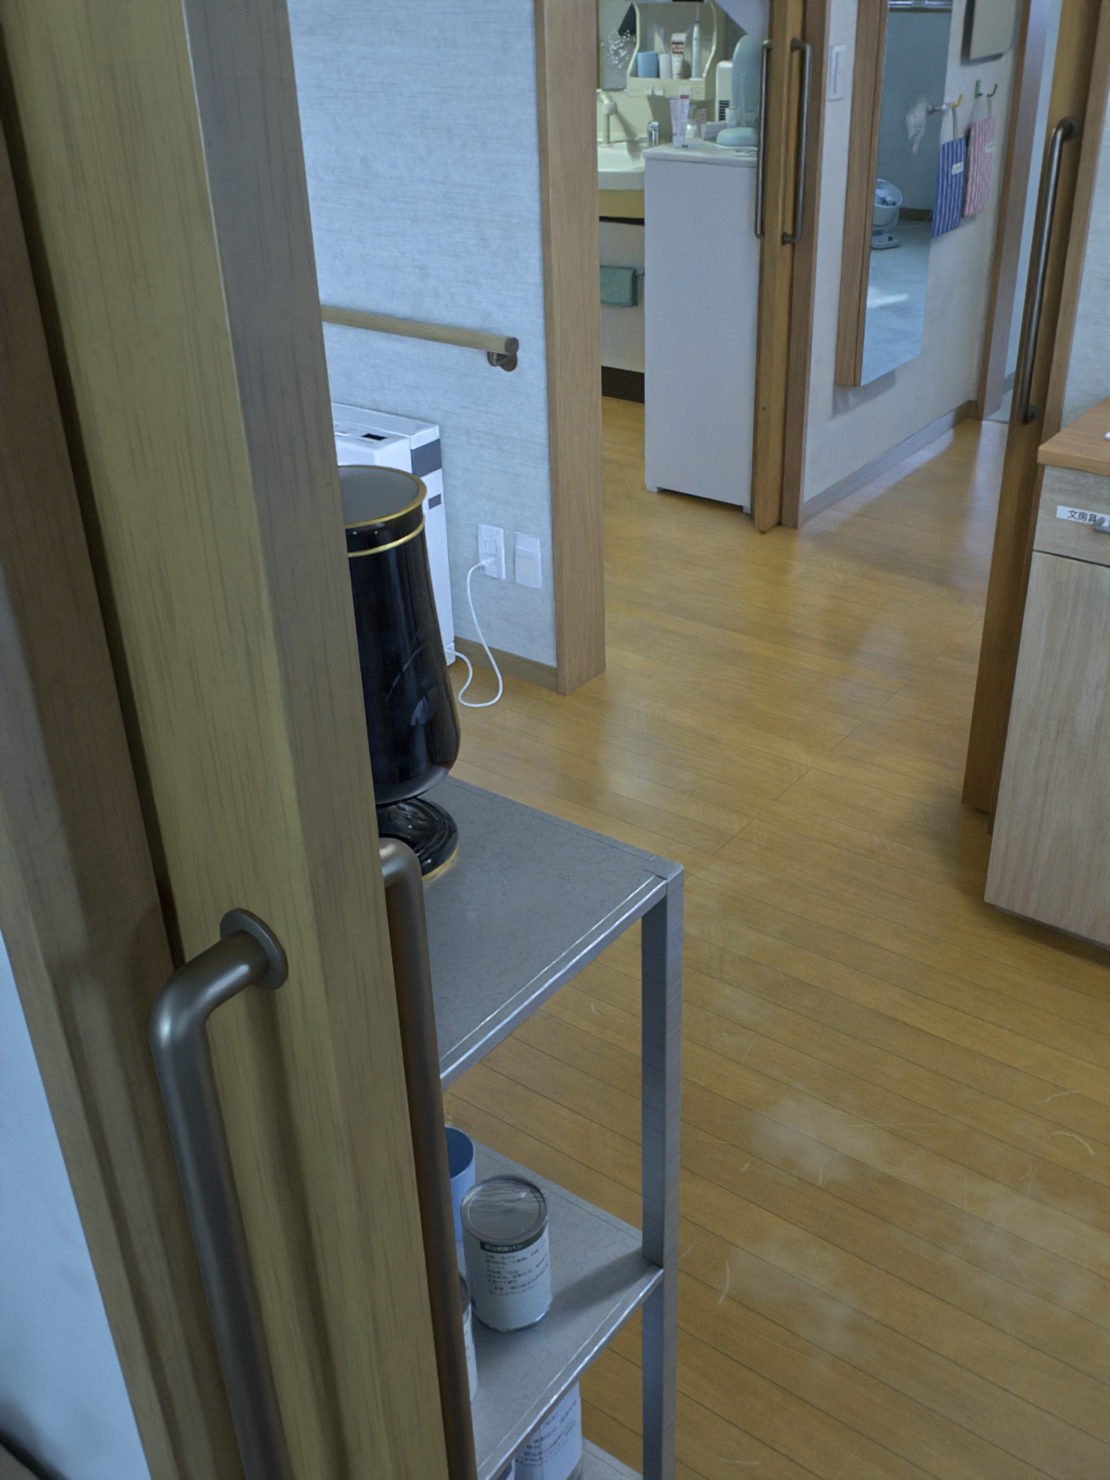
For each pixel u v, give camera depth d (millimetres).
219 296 407
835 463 4189
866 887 2627
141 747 534
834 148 3678
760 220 3712
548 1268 1284
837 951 2473
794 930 2526
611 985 2415
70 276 444
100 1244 603
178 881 558
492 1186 1286
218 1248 564
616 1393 1760
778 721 3156
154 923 560
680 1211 1999
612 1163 2078
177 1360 646
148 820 553
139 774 543
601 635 3331
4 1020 597
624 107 5145
